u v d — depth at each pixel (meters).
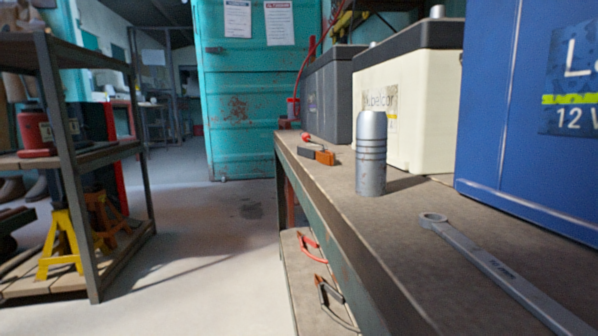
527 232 0.187
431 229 0.194
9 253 1.335
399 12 1.192
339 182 0.324
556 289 0.130
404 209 0.234
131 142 1.332
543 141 0.186
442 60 0.313
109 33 4.179
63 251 1.118
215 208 1.900
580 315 0.114
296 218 1.687
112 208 1.261
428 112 0.324
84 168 0.937
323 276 0.872
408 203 0.248
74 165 0.888
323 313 0.716
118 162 1.693
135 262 1.245
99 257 1.125
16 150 1.059
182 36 6.450
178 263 1.226
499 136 0.219
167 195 2.228
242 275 1.124
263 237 1.450
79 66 1.242
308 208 0.382
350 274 0.209
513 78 0.204
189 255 1.291
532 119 0.192
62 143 0.858
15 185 2.241
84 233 0.921
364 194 0.269
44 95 1.318
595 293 0.126
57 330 0.865
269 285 1.055
